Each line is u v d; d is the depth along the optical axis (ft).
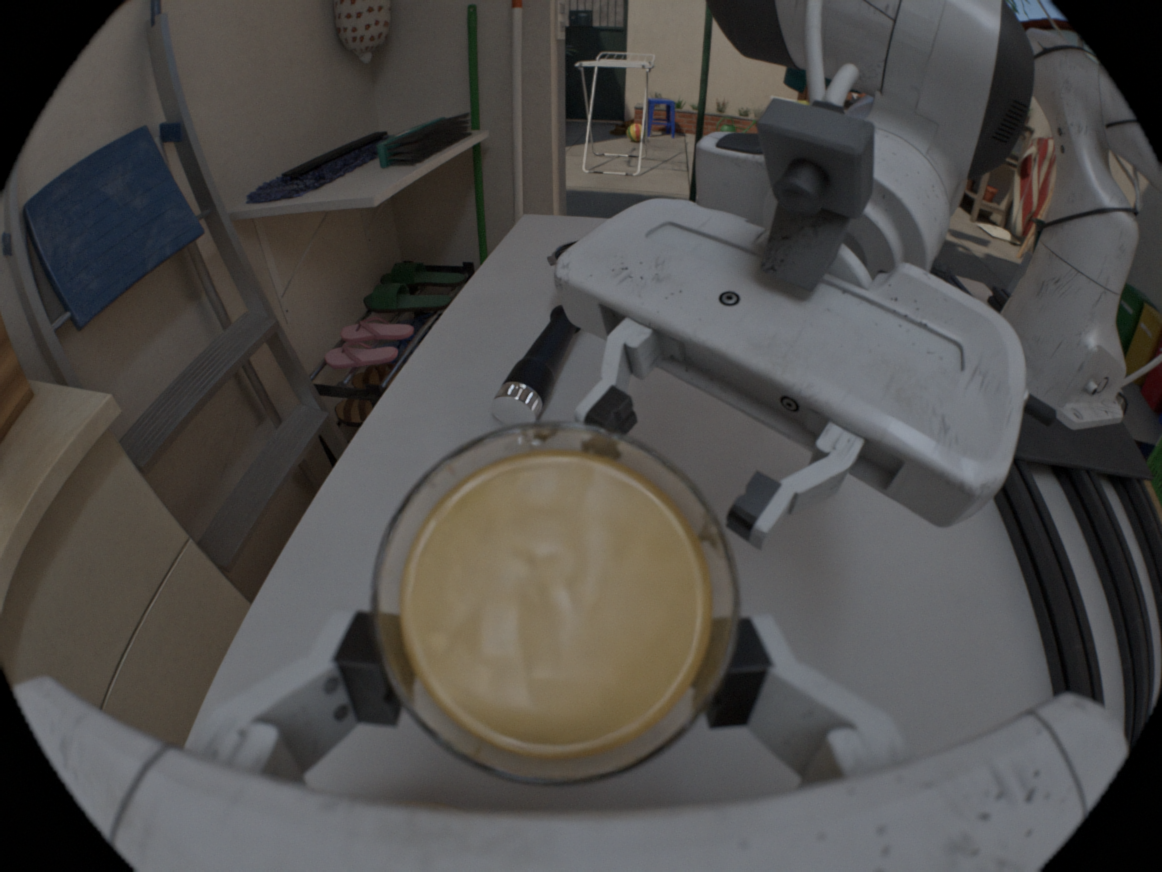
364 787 0.651
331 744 0.247
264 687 0.217
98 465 0.921
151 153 1.638
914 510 0.505
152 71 1.474
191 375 2.119
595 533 0.321
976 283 2.189
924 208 0.566
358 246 4.055
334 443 3.317
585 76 18.320
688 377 0.668
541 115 3.725
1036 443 1.093
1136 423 5.406
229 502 2.439
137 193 1.596
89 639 0.832
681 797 0.664
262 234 2.825
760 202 0.749
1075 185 0.877
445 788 0.667
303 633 0.851
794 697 0.249
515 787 0.676
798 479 0.488
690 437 1.273
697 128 8.913
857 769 0.186
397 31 3.263
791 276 0.552
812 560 0.996
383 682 0.256
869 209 0.584
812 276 0.536
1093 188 0.810
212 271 2.458
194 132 1.782
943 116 0.541
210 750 0.167
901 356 0.501
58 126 0.965
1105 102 0.576
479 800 0.656
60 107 0.889
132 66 1.304
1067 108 0.767
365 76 3.467
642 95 18.504
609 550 0.318
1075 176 0.863
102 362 1.755
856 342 0.524
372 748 0.704
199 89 1.887
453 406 1.354
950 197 0.643
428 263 4.880
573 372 1.469
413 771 0.683
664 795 0.667
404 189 4.334
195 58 1.740
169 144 1.838
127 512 1.029
